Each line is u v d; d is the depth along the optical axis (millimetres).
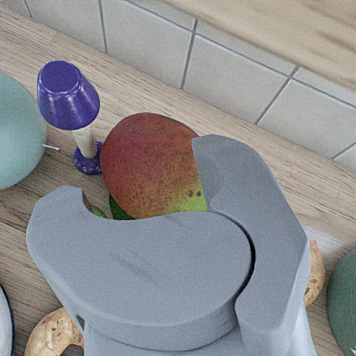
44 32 440
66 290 99
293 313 83
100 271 101
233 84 383
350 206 423
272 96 374
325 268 397
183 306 84
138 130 309
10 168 309
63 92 239
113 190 323
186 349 86
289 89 354
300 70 326
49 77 240
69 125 265
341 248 406
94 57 438
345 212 420
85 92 251
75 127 268
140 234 111
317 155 438
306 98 355
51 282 111
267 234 98
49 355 318
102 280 98
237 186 120
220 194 119
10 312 334
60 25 426
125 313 87
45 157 394
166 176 290
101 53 441
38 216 145
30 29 438
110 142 322
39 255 115
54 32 441
